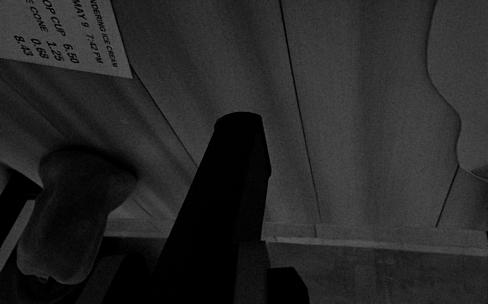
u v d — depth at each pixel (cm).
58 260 32.6
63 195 34.1
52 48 25.6
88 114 31.6
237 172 10.1
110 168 36.4
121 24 23.0
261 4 20.4
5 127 35.4
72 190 34.5
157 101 28.6
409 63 22.3
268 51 22.9
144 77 26.6
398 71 22.8
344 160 31.4
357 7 19.8
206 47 23.4
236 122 12.7
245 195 9.8
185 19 21.9
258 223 11.1
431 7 19.3
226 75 25.1
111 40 24.1
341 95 25.1
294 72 24.0
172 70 25.6
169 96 27.9
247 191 10.1
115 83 27.7
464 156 28.3
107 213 37.6
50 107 31.6
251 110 27.8
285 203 39.8
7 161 41.3
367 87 24.2
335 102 25.8
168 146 33.8
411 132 27.3
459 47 20.7
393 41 21.2
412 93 24.1
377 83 23.8
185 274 7.2
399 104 25.1
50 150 37.8
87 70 26.8
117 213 49.8
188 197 9.7
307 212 40.8
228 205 8.9
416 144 28.3
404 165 30.7
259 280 6.2
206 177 10.1
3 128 35.6
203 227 8.3
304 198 38.2
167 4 21.3
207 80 25.8
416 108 25.2
